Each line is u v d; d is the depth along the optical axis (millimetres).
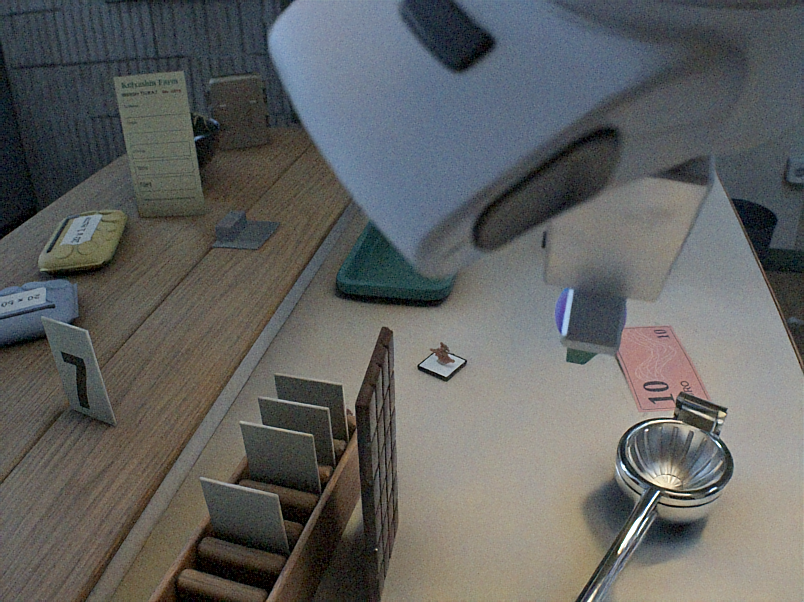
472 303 734
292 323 716
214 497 407
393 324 707
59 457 491
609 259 221
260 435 446
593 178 131
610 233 205
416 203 124
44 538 423
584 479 511
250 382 634
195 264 751
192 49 2826
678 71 111
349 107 133
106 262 740
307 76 139
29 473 476
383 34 133
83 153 3191
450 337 683
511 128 120
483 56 125
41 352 611
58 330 494
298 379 485
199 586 385
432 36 127
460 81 125
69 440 507
